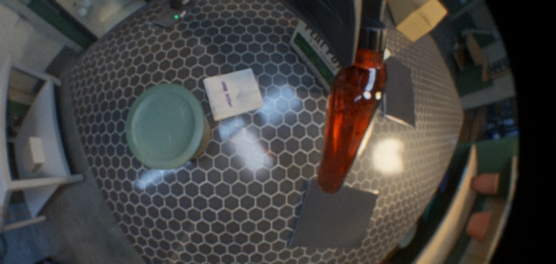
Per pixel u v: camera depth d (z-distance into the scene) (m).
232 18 0.420
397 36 0.425
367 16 0.086
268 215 0.376
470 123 0.698
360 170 0.383
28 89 1.000
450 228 0.284
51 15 0.642
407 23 0.363
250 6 0.425
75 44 1.143
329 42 0.104
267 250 0.367
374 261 0.355
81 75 0.411
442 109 0.400
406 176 0.379
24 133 1.017
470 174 0.303
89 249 1.143
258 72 0.405
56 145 1.005
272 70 0.405
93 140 0.391
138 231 0.370
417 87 0.406
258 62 0.407
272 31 0.416
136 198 0.379
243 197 0.380
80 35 1.117
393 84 0.395
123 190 0.380
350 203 0.366
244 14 0.422
